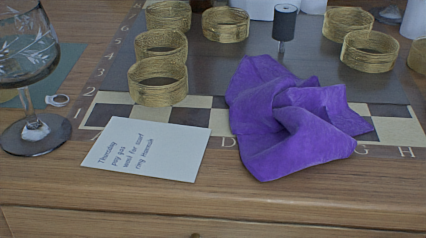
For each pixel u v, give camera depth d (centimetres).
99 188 38.8
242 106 46.0
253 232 42.6
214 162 41.4
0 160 41.6
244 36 61.6
